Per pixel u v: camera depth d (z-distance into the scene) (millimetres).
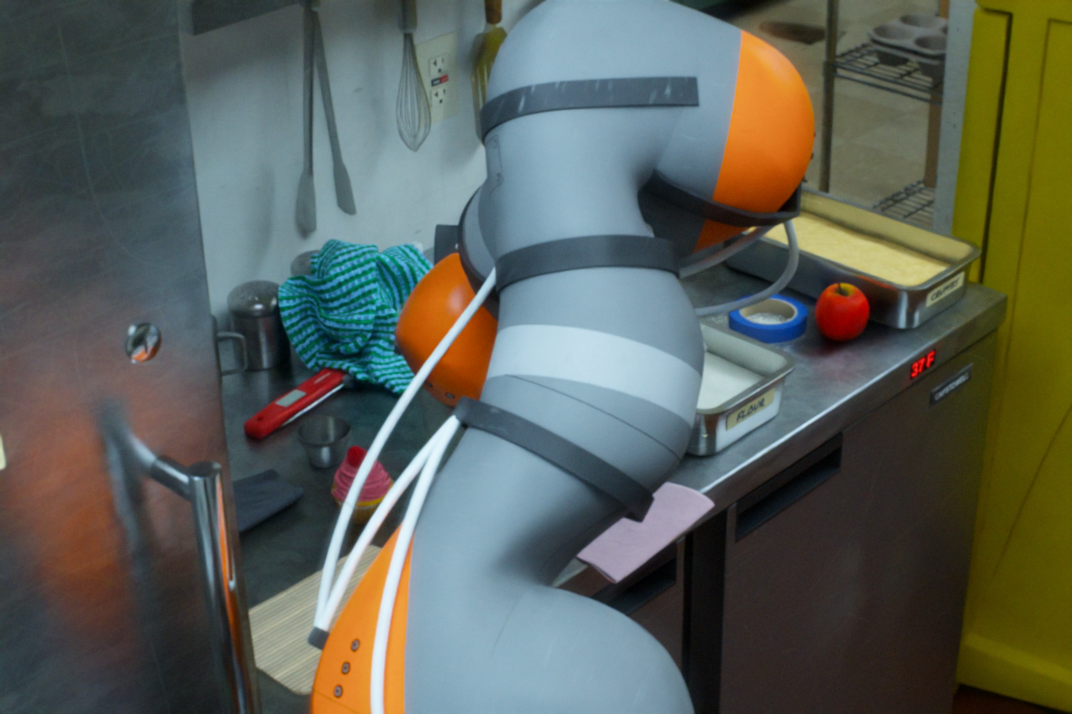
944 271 2192
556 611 1080
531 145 1143
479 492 1100
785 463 1998
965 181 2557
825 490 2101
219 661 1161
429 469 1126
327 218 2299
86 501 1104
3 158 981
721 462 1940
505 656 1050
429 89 2352
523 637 1059
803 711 2249
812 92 5476
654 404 1113
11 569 1076
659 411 1116
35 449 1062
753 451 1959
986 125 2503
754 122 1170
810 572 2140
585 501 1111
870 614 2299
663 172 1176
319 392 2057
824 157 3996
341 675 1091
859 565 2230
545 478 1097
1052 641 2872
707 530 1990
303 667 1636
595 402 1100
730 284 2314
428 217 2436
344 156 2286
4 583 1076
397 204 2384
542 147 1140
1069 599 2823
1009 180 2524
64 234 1029
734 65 1170
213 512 1105
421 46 2316
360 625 1097
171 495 1156
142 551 1152
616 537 1809
